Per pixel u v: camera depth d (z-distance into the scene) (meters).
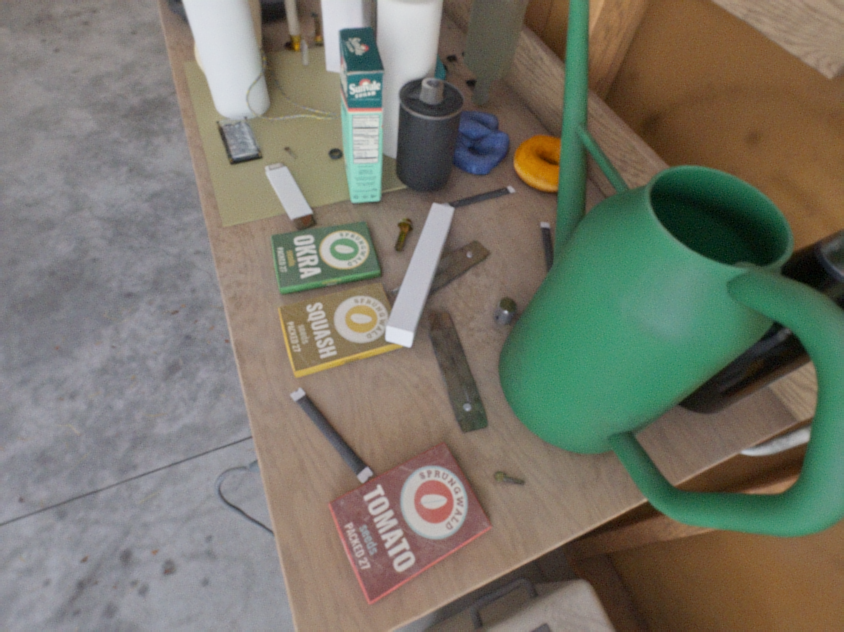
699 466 0.439
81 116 1.920
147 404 1.275
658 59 0.630
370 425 0.431
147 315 1.430
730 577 0.775
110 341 1.370
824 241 0.326
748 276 0.247
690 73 0.593
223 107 0.646
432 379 0.463
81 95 1.996
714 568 0.804
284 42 0.792
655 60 0.635
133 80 2.091
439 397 0.453
